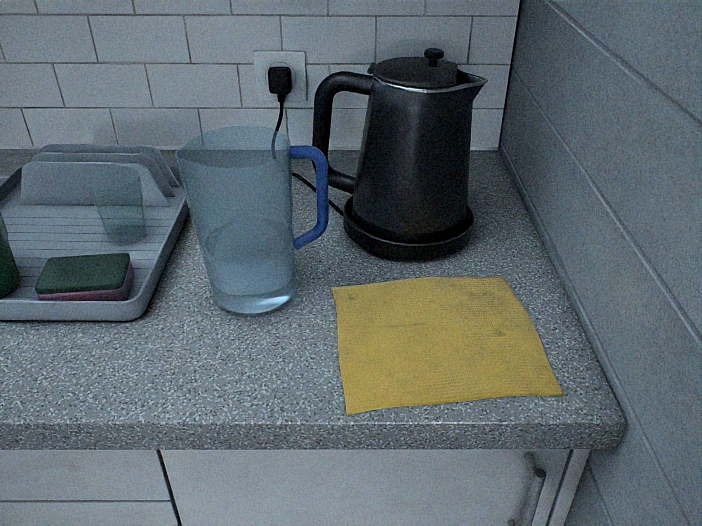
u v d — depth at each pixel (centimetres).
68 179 86.1
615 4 60.4
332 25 94.9
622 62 59.3
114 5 93.1
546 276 76.1
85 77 99.5
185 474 67.8
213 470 67.4
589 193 66.8
